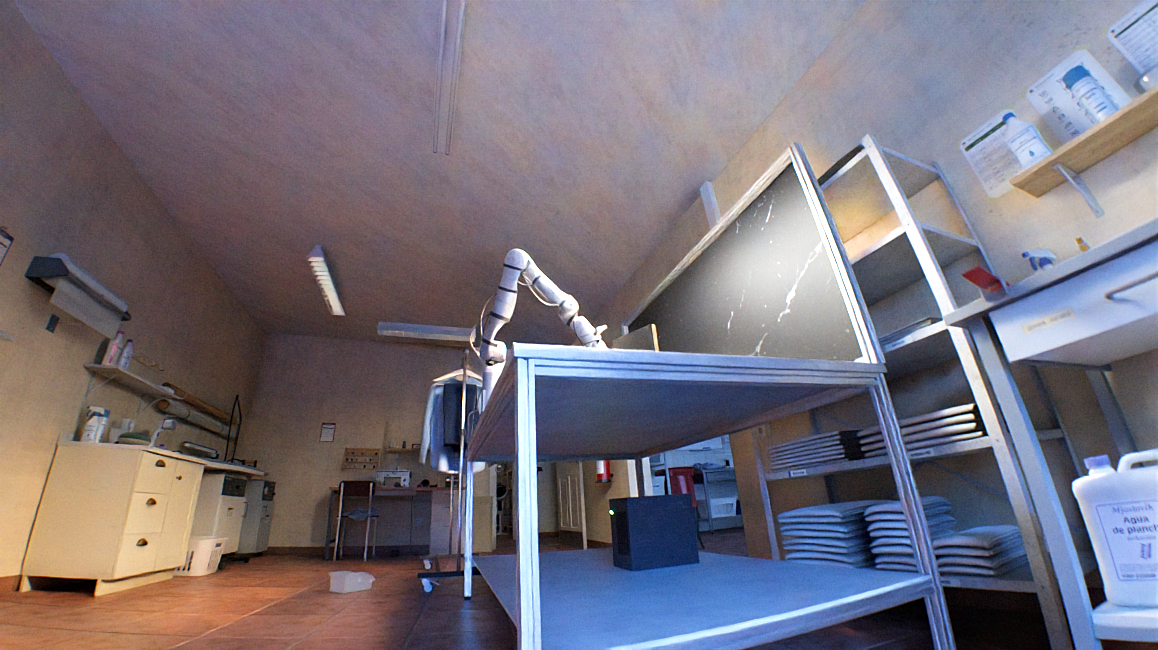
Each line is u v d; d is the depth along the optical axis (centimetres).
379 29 195.6
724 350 208.8
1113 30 97.1
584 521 469.6
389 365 562.3
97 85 200.3
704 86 235.2
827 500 195.2
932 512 125.2
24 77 167.3
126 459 219.2
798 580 116.8
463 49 209.3
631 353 101.8
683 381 104.5
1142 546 57.3
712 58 218.5
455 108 243.3
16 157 171.0
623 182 309.9
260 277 403.4
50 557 188.1
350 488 428.5
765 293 182.6
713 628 81.7
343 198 308.6
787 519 166.8
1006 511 123.3
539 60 217.8
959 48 144.4
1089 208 106.8
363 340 564.9
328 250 369.4
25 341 187.2
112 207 243.0
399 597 231.8
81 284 202.1
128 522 209.0
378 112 241.5
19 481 184.1
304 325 513.8
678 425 189.1
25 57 165.5
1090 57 103.8
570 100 242.5
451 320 521.1
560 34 204.7
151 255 288.5
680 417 170.9
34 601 163.5
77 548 194.3
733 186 286.2
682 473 571.4
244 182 283.6
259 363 510.9
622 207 336.8
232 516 353.4
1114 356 83.1
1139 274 57.5
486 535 480.5
